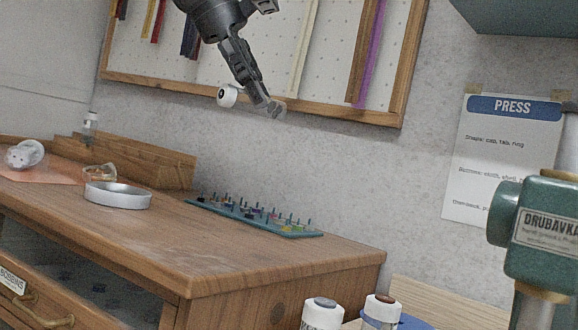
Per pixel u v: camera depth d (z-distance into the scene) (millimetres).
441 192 831
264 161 1044
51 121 1326
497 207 403
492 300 772
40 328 647
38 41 1260
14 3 1198
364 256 792
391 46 884
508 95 784
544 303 367
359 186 916
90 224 608
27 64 1249
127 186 834
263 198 1037
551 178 362
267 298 608
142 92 1285
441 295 796
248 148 1072
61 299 629
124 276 566
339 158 945
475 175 801
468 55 827
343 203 931
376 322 626
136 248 546
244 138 1080
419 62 873
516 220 367
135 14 1299
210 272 516
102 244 562
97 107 1388
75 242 593
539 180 363
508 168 774
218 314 538
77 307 609
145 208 774
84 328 598
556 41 755
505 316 741
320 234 870
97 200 738
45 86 1292
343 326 713
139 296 784
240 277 543
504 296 763
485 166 794
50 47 1287
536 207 361
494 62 803
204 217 815
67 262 869
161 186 1038
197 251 589
